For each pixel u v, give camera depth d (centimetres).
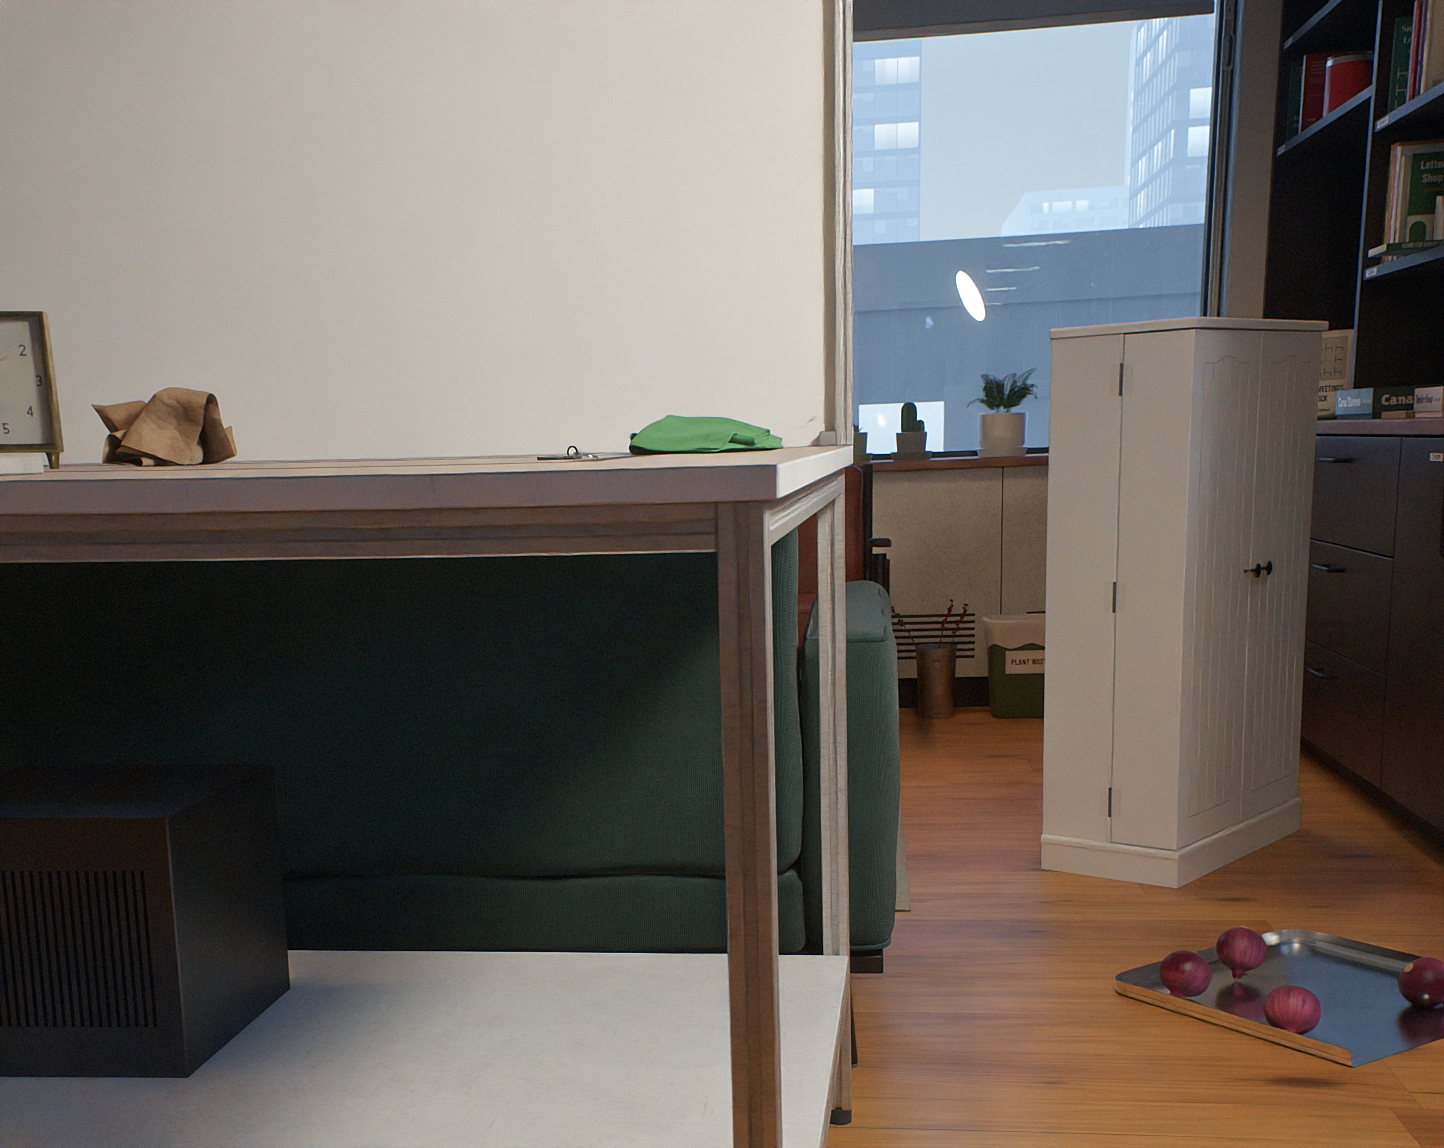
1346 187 539.5
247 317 225.9
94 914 188.7
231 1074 191.7
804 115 211.7
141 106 222.6
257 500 119.2
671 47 212.4
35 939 190.2
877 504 559.6
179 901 188.5
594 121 215.2
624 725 240.2
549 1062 191.5
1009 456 552.6
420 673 241.6
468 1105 180.1
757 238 215.2
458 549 118.9
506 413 223.6
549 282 219.7
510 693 240.7
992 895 342.0
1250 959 283.3
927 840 389.0
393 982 221.8
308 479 118.4
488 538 118.6
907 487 557.7
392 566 239.1
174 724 246.5
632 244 217.4
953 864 367.0
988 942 311.1
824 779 222.8
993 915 328.0
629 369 220.4
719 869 243.5
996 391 548.6
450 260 220.9
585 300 219.5
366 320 223.8
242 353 226.9
